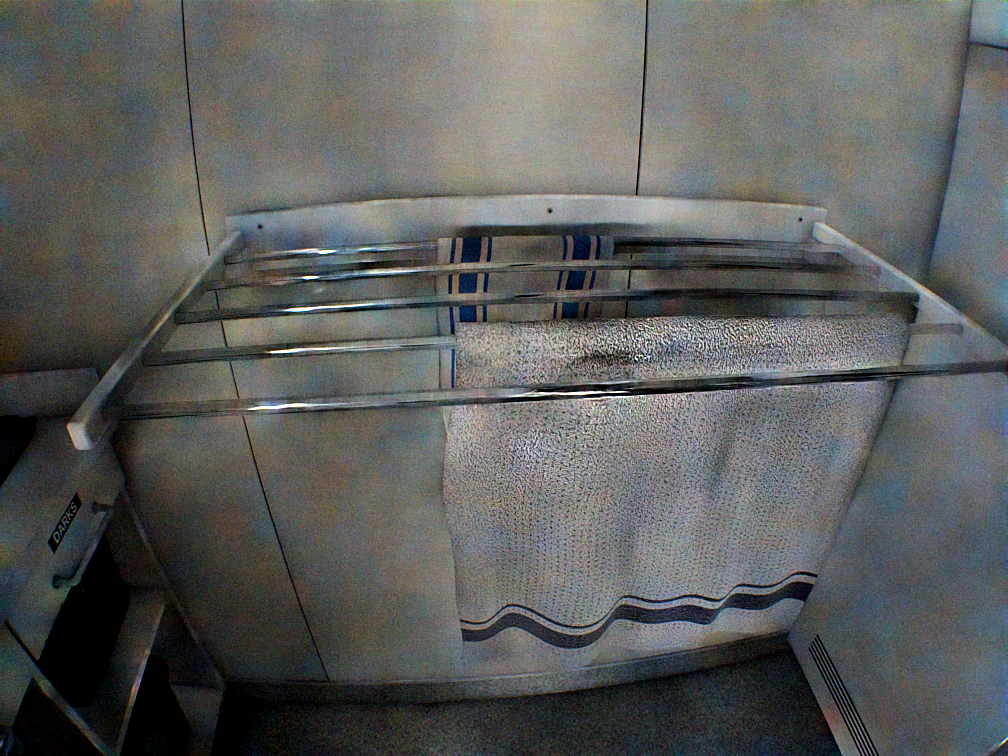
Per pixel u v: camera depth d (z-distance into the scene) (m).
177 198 0.723
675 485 0.564
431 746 1.266
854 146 0.789
